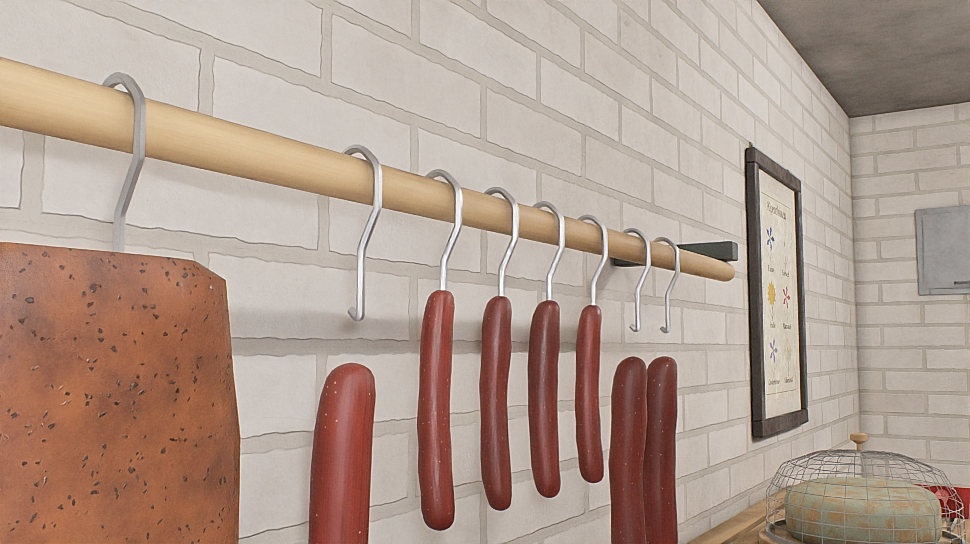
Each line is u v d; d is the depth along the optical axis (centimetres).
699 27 168.4
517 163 105.1
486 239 98.3
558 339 74.3
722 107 179.1
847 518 132.3
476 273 96.2
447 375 60.6
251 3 69.5
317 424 52.7
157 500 39.7
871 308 304.4
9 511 34.3
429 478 59.4
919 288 295.9
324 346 74.9
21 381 34.4
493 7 101.9
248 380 67.5
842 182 295.3
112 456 37.9
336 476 51.6
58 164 54.9
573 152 118.4
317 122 75.4
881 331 302.1
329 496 51.6
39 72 36.3
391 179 55.7
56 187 54.8
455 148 93.7
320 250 75.0
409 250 85.9
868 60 250.1
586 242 80.5
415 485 85.0
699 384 158.8
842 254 289.0
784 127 225.7
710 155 170.7
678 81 156.5
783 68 227.9
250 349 67.8
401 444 83.4
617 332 128.3
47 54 54.6
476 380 95.2
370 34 82.2
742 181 189.4
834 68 257.3
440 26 92.3
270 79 70.9
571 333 115.4
